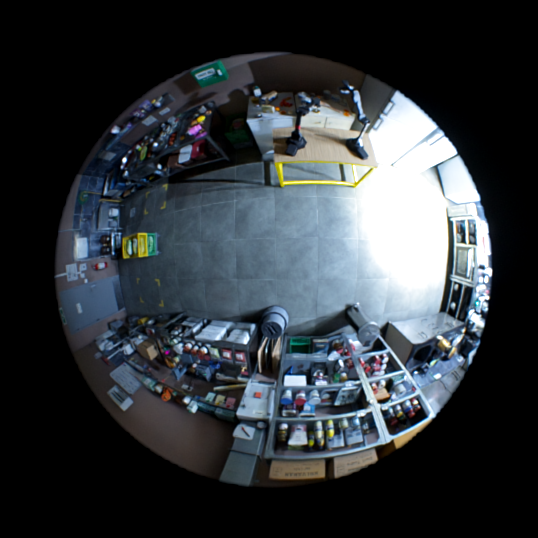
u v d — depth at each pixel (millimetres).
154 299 2791
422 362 1397
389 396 1050
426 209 1808
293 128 1254
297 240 2241
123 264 2830
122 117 619
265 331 2082
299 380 1460
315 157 1293
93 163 1064
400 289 2122
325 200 2094
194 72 471
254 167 2138
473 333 917
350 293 2255
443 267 1894
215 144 1567
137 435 488
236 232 2335
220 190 2261
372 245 2097
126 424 539
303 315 2403
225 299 2531
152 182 2189
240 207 2268
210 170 2223
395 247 2039
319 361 1763
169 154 2055
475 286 1040
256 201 2224
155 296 2771
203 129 1275
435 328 1532
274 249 2303
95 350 1488
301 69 661
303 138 1258
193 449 671
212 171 2223
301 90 1068
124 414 672
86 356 1152
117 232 2736
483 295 926
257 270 2384
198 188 2298
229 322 2368
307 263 2274
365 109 957
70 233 1204
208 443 814
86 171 1079
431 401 591
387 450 361
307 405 1294
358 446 672
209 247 2428
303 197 2130
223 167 2191
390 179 1858
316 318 2384
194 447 703
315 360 1780
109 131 662
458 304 1594
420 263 1992
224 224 2339
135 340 1902
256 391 1351
